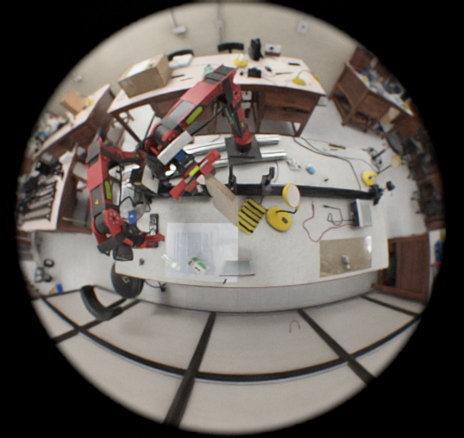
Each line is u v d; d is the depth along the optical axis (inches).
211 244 26.86
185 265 26.28
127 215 16.56
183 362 24.13
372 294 48.30
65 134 43.38
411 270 29.86
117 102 40.44
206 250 26.68
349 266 22.96
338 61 46.42
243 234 26.95
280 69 38.78
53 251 64.78
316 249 25.55
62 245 65.22
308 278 24.53
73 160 36.91
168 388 15.27
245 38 45.76
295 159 29.59
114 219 11.98
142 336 31.15
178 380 18.03
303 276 24.69
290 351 27.72
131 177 20.27
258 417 9.90
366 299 45.41
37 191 31.95
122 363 18.09
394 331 18.17
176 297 57.00
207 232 27.34
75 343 16.42
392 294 39.68
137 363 19.46
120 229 12.26
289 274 24.97
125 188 27.05
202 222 27.78
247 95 79.34
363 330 26.49
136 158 19.90
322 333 31.57
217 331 40.59
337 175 28.42
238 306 55.21
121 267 26.66
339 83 60.17
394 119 66.93
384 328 22.43
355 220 24.50
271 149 30.33
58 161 33.12
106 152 12.15
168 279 25.85
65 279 59.91
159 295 57.36
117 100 40.52
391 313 27.39
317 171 28.80
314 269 24.80
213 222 27.67
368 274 53.08
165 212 28.59
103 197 11.05
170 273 26.07
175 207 28.68
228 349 30.99
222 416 10.39
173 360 24.20
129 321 37.30
